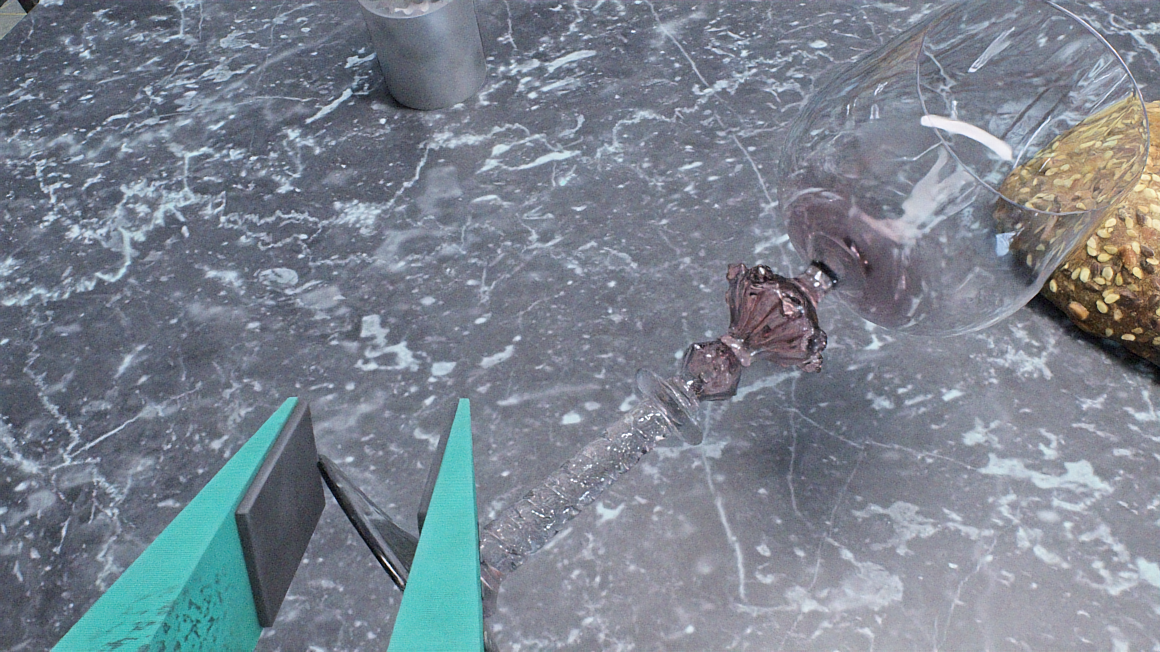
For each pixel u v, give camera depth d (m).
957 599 0.270
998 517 0.282
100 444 0.323
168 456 0.318
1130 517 0.279
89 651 0.111
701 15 0.426
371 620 0.280
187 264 0.366
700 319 0.332
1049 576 0.271
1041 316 0.321
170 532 0.131
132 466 0.317
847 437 0.301
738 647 0.267
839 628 0.268
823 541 0.283
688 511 0.291
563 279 0.347
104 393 0.335
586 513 0.294
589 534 0.290
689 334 0.329
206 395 0.331
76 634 0.113
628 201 0.366
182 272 0.364
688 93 0.398
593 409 0.315
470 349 0.333
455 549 0.127
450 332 0.338
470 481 0.142
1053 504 0.283
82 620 0.115
